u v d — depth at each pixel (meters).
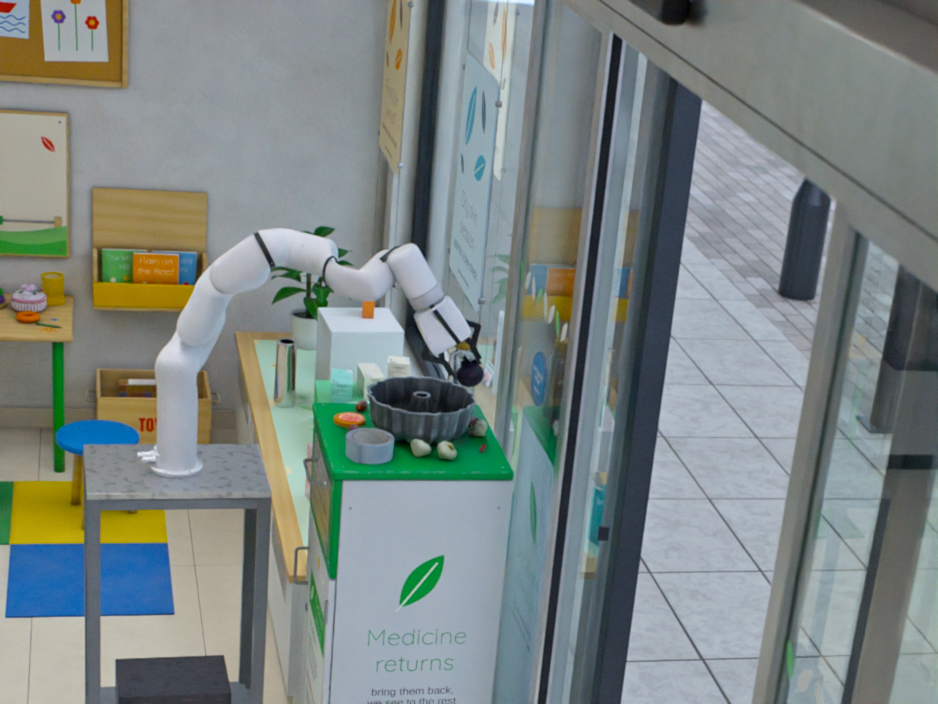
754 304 9.227
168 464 4.347
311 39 6.431
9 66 6.207
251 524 4.648
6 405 6.723
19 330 6.207
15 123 6.283
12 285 6.540
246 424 6.313
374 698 4.411
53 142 6.342
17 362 6.664
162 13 6.268
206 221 6.602
